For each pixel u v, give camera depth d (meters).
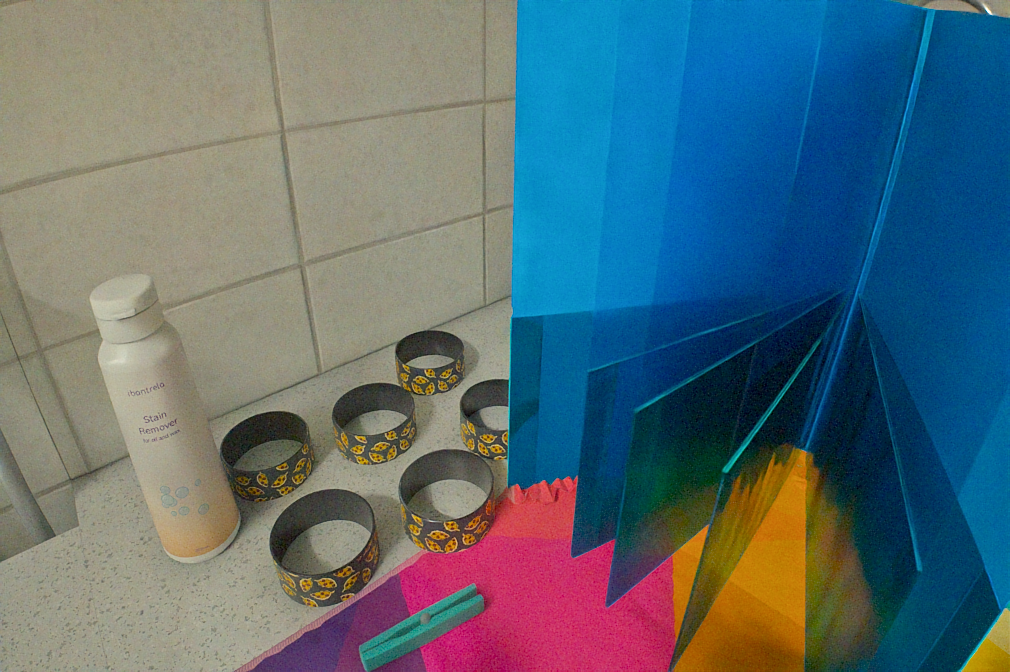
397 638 0.282
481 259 0.588
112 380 0.269
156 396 0.278
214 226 0.394
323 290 0.474
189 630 0.293
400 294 0.532
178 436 0.294
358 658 0.285
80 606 0.297
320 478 0.396
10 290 0.315
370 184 0.469
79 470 0.382
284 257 0.440
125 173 0.341
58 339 0.345
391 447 0.407
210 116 0.365
